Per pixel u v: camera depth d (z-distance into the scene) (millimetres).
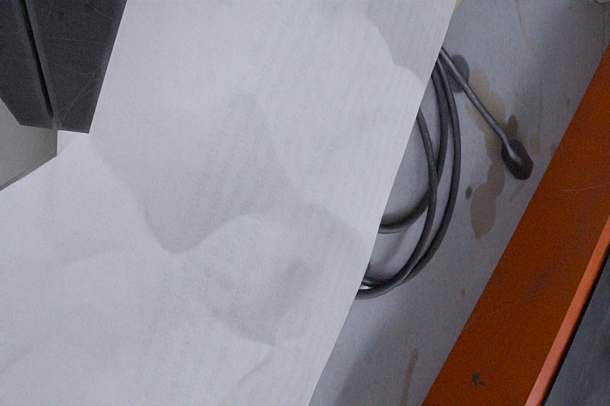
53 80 72
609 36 439
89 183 109
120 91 107
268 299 141
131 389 120
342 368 274
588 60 417
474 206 333
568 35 393
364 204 162
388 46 157
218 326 133
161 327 124
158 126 116
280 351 144
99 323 115
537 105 372
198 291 129
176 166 122
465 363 319
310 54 137
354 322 276
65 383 111
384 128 163
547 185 375
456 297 330
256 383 140
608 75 413
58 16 62
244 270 136
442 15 182
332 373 270
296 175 142
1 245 96
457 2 305
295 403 152
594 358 367
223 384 134
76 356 112
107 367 117
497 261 356
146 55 108
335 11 139
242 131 130
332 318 159
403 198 291
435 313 318
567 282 314
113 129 110
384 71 158
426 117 298
